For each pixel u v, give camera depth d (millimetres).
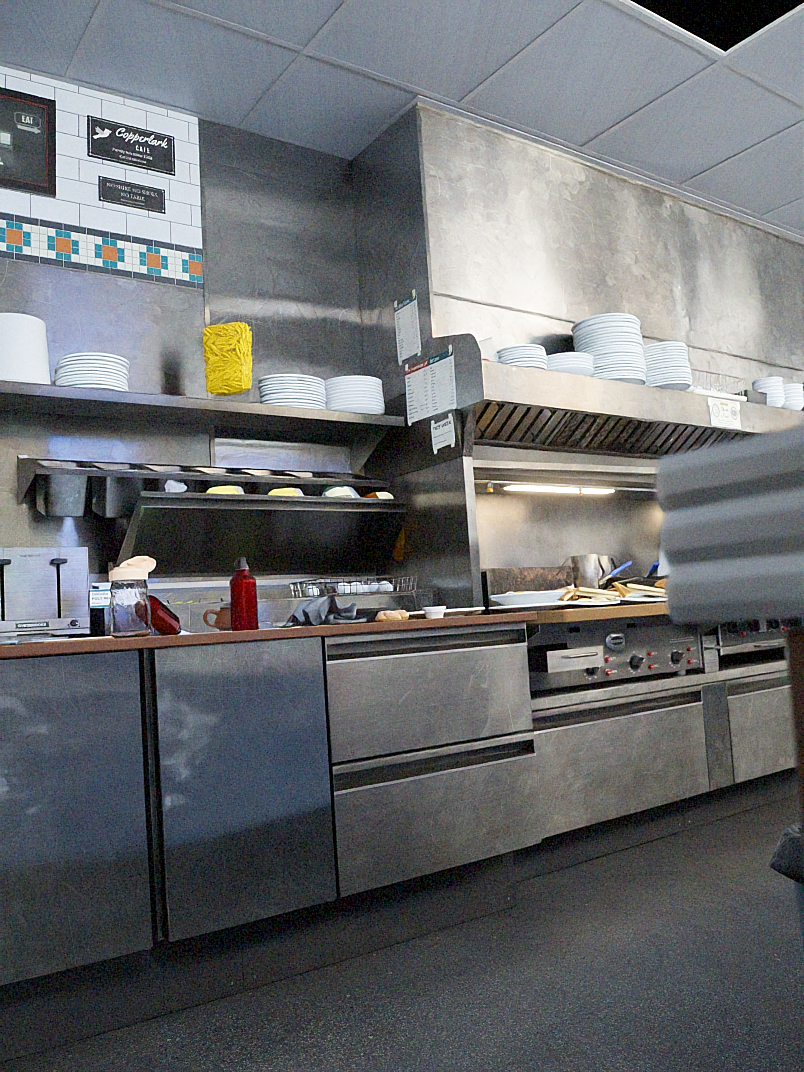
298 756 2105
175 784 1926
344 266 3377
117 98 2919
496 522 3670
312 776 2120
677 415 3343
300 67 2849
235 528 2720
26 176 2708
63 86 2814
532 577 3635
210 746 1982
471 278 3149
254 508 2656
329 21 2625
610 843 3080
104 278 2826
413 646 2372
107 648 1846
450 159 3162
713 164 3663
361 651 2277
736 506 191
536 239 3367
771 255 4350
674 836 3248
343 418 2922
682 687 3242
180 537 2650
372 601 2798
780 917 2329
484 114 3190
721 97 3161
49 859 1757
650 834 3203
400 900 2370
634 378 3206
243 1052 1781
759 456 185
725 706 3359
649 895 2603
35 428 2649
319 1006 1986
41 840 1753
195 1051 1795
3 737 1735
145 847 1871
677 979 1993
